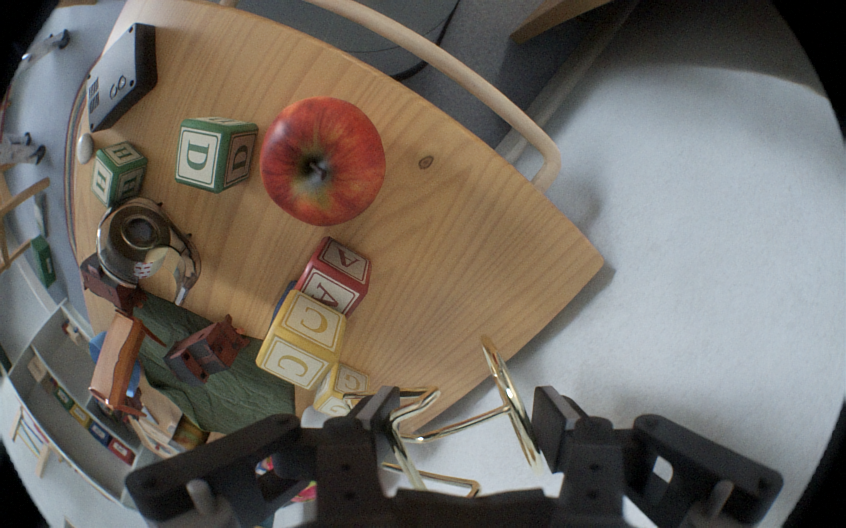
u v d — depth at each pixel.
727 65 0.109
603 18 0.413
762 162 0.089
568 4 0.253
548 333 0.274
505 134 0.623
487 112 0.595
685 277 0.158
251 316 0.220
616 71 0.336
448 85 0.560
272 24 0.112
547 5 0.337
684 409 0.114
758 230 0.095
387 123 0.153
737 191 0.119
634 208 0.236
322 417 0.259
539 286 0.219
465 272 0.208
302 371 0.141
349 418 0.075
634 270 0.211
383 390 0.107
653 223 0.207
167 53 0.101
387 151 0.162
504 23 0.473
